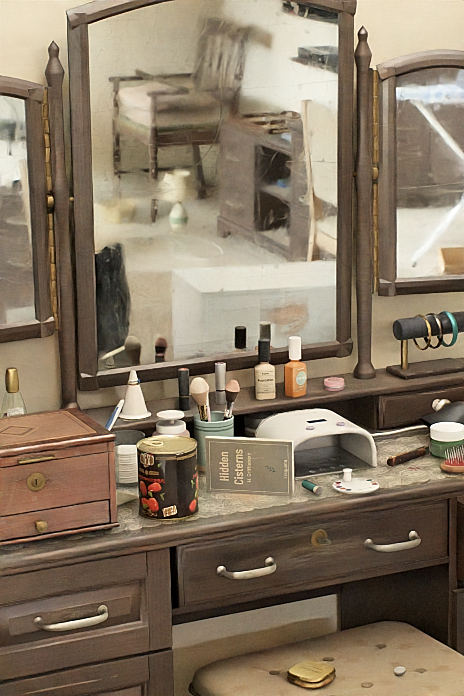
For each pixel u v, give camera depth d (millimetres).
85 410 3228
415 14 3382
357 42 3342
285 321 3330
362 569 3041
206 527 2875
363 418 3412
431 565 3122
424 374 3403
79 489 2801
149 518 2892
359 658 3065
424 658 3056
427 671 3014
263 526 2926
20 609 2792
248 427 3295
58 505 2792
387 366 3453
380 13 3350
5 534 2764
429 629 3231
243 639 3507
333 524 2998
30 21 3068
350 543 3019
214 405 3242
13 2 3048
